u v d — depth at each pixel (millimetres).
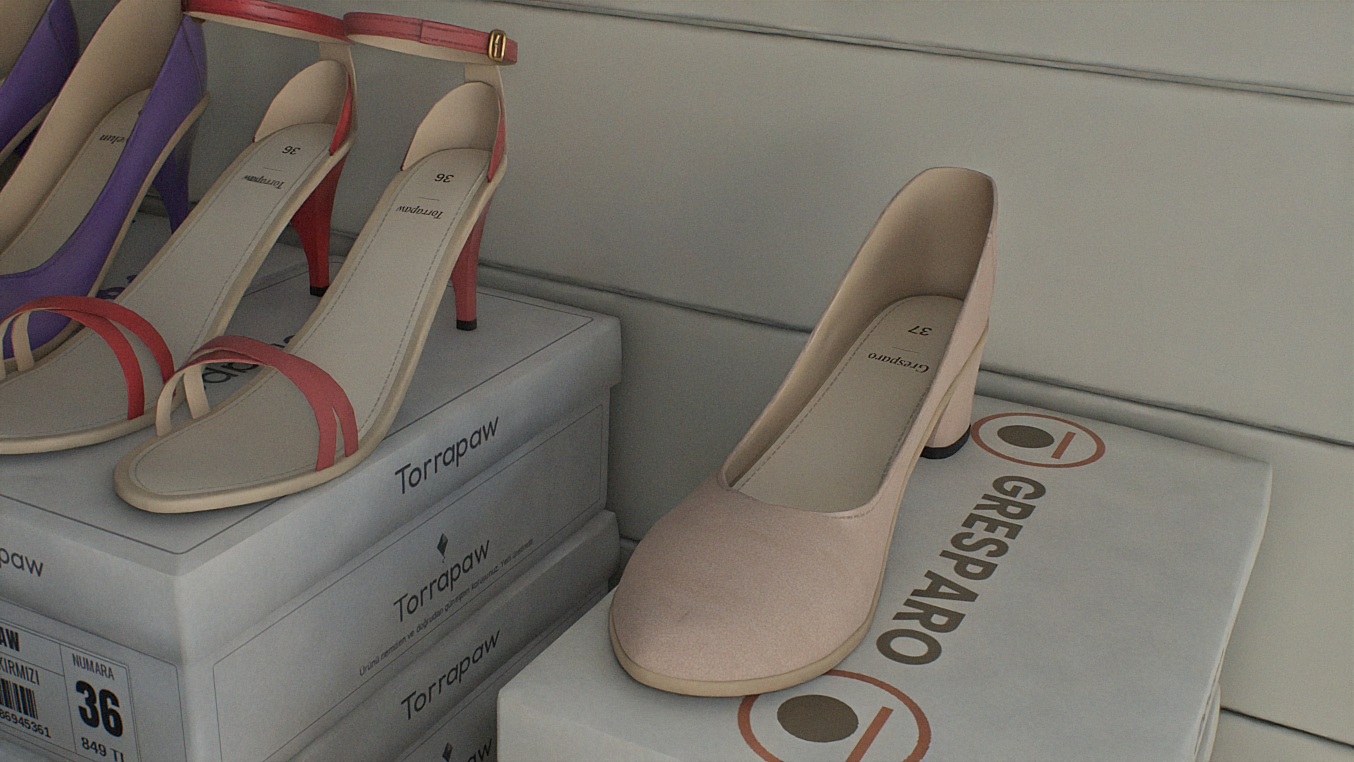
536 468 693
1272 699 650
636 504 780
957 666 449
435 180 663
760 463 535
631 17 692
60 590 512
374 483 569
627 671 428
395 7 749
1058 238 628
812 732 415
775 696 430
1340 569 617
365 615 590
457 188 656
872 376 560
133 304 654
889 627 469
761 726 416
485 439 637
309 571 542
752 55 666
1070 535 532
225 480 528
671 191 709
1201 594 496
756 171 684
